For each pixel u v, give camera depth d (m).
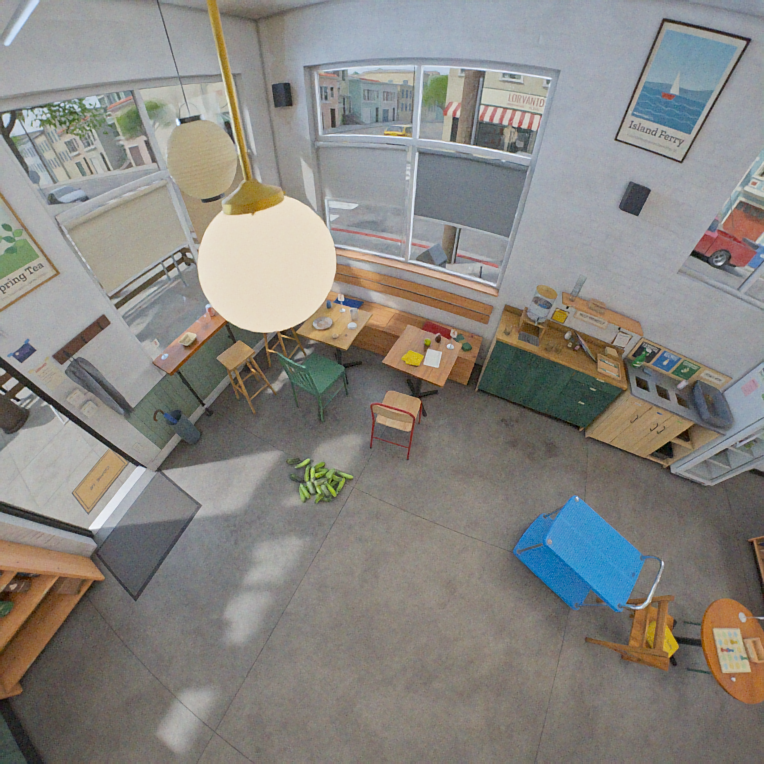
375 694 1.556
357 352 3.764
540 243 2.266
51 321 1.365
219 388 3.015
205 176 1.010
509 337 2.660
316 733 1.361
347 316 3.073
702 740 1.096
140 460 2.406
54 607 1.536
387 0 1.297
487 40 1.308
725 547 2.008
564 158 1.679
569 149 1.616
